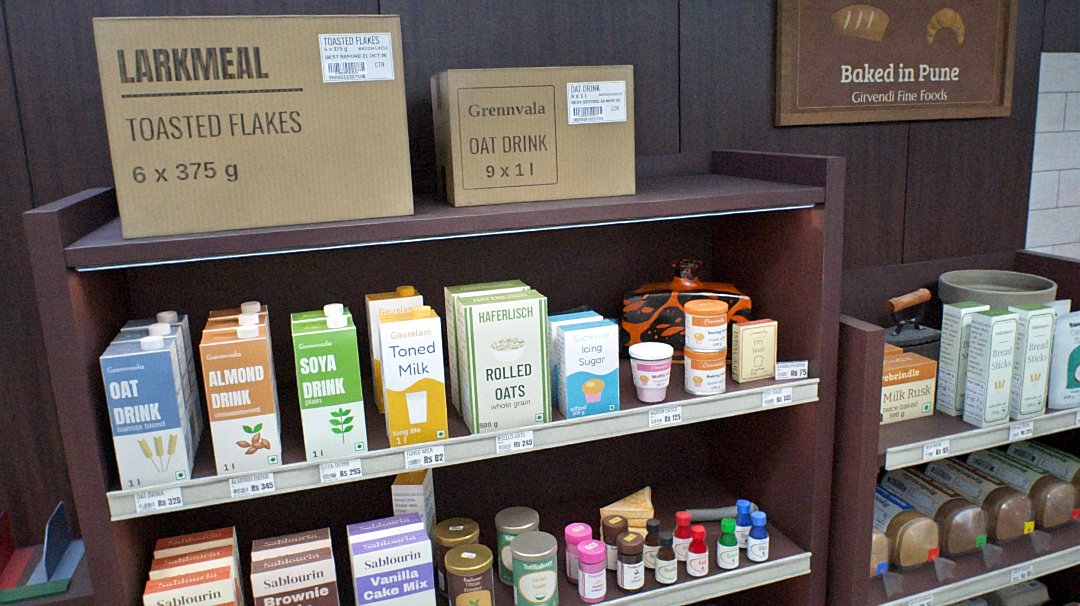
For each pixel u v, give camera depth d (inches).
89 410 41.45
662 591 55.30
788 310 58.82
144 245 40.84
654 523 57.71
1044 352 61.04
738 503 60.07
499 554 57.42
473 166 49.96
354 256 59.22
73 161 52.58
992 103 75.50
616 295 66.67
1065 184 81.17
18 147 51.38
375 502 63.52
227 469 45.03
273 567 47.25
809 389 56.11
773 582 64.57
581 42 62.02
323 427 46.23
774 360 57.46
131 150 41.15
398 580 49.50
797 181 56.13
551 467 67.91
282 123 43.53
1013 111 77.08
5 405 54.09
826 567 59.95
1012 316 59.30
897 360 63.23
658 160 65.49
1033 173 79.46
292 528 61.77
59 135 52.01
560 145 51.15
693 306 54.04
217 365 43.74
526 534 54.96
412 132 59.30
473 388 48.82
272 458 45.74
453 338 51.84
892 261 75.84
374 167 45.69
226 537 50.89
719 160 65.88
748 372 56.88
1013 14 73.74
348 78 44.21
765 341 56.82
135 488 43.01
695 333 53.84
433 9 58.04
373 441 49.05
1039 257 77.45
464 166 49.80
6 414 54.22
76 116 52.12
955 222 77.41
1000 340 59.29
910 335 70.25
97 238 42.87
